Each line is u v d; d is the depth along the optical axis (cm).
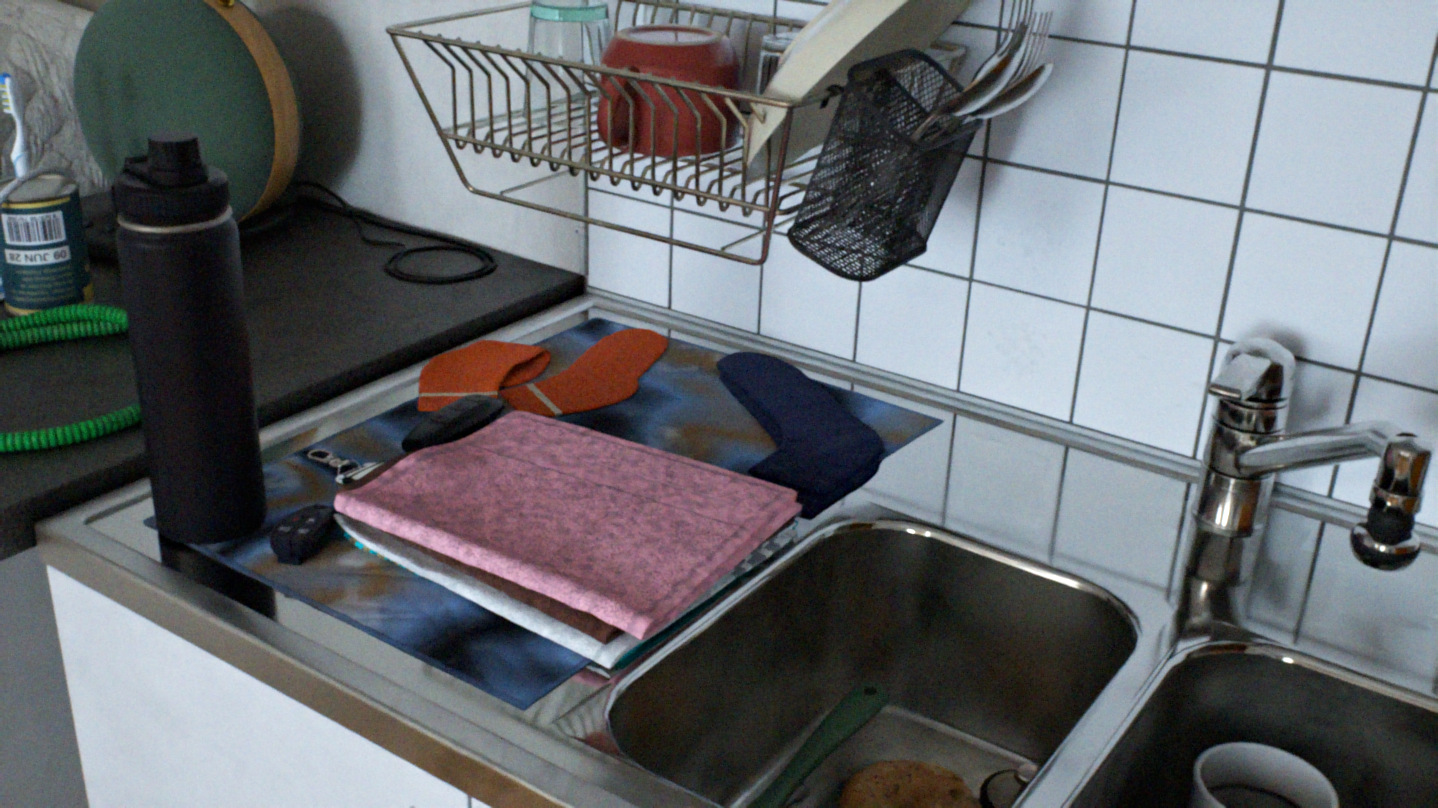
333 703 84.5
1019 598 100.5
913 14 109.3
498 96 143.0
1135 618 93.5
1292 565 99.9
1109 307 112.2
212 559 96.3
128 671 98.8
